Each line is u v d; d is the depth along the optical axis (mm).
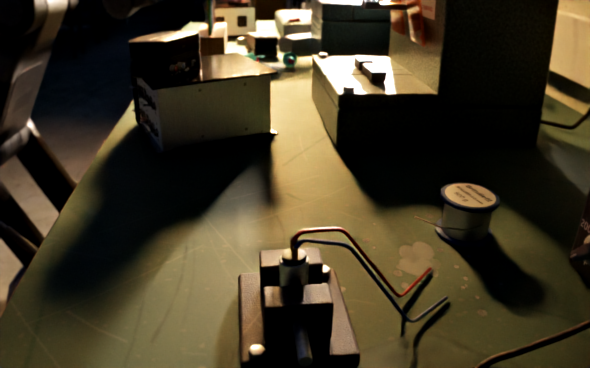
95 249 396
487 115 587
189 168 543
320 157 573
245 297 327
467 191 416
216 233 423
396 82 613
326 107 642
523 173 539
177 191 493
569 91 775
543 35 548
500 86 572
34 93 1173
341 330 299
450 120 585
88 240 408
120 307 331
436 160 569
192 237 416
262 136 619
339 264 383
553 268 372
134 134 641
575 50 699
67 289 346
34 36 991
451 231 411
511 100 581
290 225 436
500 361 285
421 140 593
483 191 416
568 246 401
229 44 1232
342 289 354
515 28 542
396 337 309
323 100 664
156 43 534
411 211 459
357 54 982
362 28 960
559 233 421
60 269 368
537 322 316
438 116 582
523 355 288
